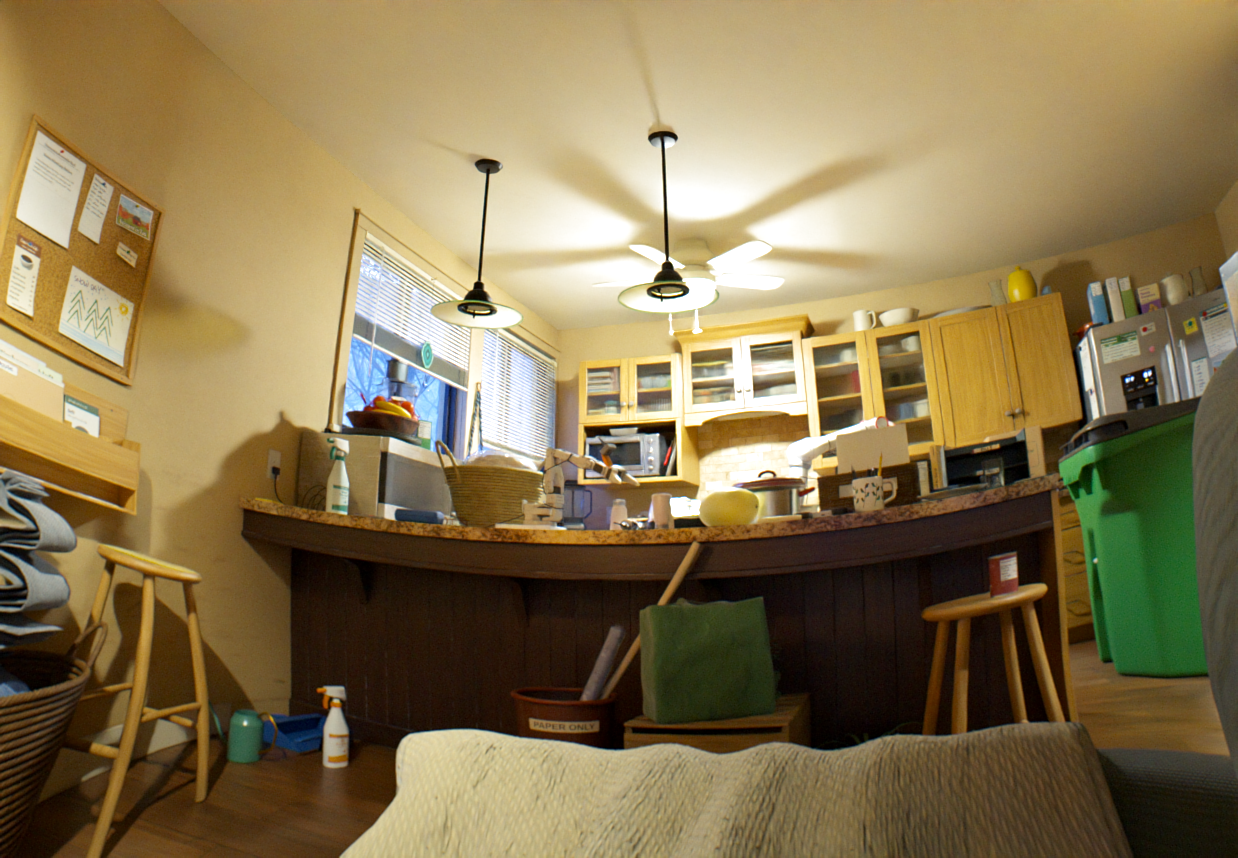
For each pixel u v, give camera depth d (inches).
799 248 169.85
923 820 13.61
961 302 186.45
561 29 107.90
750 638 63.91
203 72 109.20
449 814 15.99
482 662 81.15
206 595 76.77
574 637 81.30
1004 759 14.50
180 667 66.67
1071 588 117.78
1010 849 12.75
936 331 172.12
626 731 56.58
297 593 91.89
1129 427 101.28
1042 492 67.55
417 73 115.97
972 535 67.53
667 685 59.35
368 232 140.76
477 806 16.16
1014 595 55.02
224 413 95.08
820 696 68.65
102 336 78.57
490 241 165.03
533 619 83.97
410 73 115.97
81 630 57.34
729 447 183.10
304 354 115.79
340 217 134.60
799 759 16.67
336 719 67.04
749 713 57.87
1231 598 10.60
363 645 85.16
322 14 105.06
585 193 146.67
